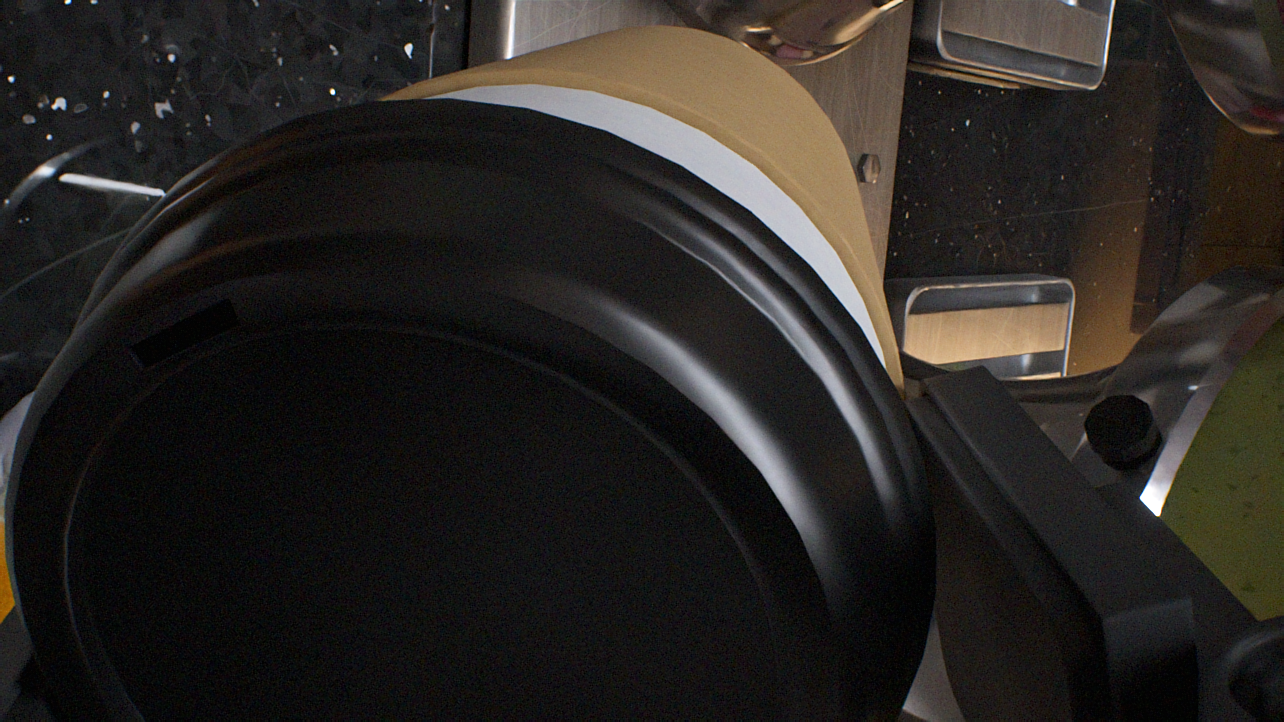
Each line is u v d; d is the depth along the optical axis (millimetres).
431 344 77
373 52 384
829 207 109
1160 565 76
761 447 76
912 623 89
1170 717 75
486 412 79
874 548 83
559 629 86
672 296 77
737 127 107
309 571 87
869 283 106
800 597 79
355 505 84
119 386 80
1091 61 623
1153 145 729
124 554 88
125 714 94
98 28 330
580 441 79
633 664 86
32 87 321
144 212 346
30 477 84
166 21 341
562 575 84
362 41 381
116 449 84
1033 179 648
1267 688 69
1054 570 80
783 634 80
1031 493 87
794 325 82
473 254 74
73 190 332
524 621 86
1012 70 576
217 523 86
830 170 126
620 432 78
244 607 89
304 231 75
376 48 385
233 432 82
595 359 74
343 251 74
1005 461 92
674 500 80
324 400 80
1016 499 87
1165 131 737
